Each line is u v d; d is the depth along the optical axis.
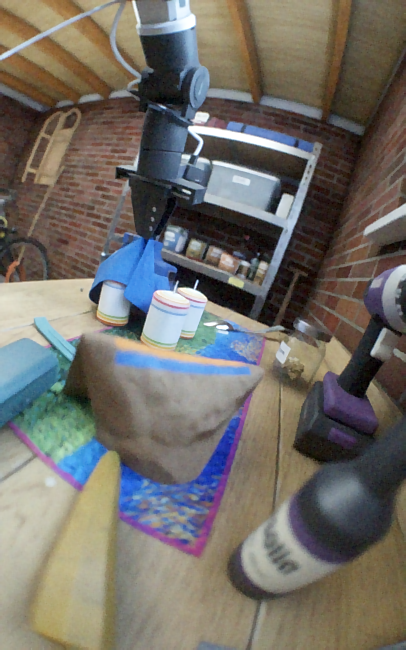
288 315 1.538
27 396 0.127
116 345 0.114
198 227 1.596
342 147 1.238
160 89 0.185
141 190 0.283
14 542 0.051
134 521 0.096
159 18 0.092
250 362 0.394
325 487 0.064
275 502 0.142
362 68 0.654
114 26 0.092
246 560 0.073
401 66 0.412
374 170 0.731
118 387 0.113
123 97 1.551
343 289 0.747
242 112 1.359
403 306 0.140
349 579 0.075
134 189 0.296
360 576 0.076
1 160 1.774
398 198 0.452
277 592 0.058
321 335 0.331
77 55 0.941
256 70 0.996
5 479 0.079
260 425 0.234
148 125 0.216
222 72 1.144
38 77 1.067
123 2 0.068
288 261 1.483
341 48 0.531
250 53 0.818
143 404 0.116
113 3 0.065
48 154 1.829
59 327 0.261
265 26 0.606
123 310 0.328
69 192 1.841
